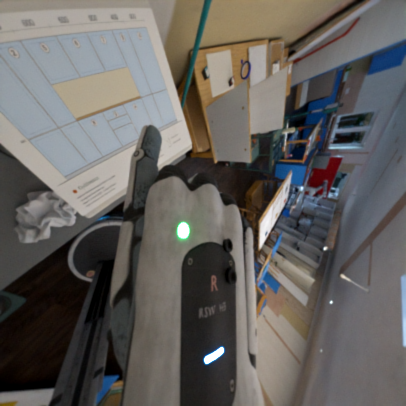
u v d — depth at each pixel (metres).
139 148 0.066
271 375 2.993
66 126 0.214
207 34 0.575
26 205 0.256
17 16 0.155
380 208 2.161
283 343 3.288
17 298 0.757
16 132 0.180
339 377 1.585
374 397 1.038
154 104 0.301
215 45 0.710
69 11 0.182
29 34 0.165
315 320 3.312
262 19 0.692
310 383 2.273
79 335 0.494
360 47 1.686
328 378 1.806
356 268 2.250
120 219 0.901
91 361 0.449
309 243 4.821
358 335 1.547
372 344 1.283
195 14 0.431
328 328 2.446
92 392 0.390
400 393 0.858
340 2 1.024
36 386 0.950
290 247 4.742
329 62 1.998
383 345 1.152
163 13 0.367
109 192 0.286
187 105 1.062
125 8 0.223
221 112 0.668
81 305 1.035
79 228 0.364
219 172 1.856
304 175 3.069
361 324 1.571
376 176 2.836
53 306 0.901
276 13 0.702
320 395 1.826
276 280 4.418
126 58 0.243
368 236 2.238
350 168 4.396
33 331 0.855
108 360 1.375
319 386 1.949
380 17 1.455
